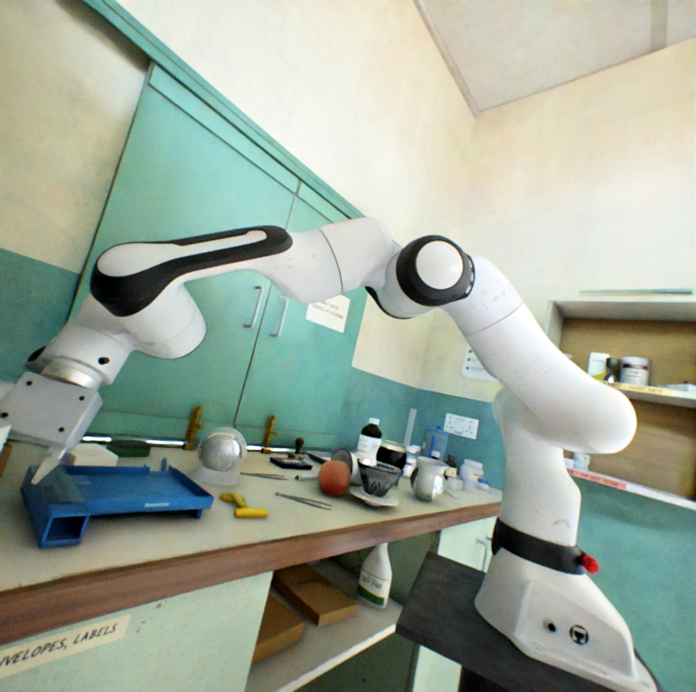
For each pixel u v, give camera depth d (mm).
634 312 1398
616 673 530
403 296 581
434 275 531
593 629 543
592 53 1749
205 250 497
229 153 1045
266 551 546
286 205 1203
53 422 478
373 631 902
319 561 1190
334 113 1373
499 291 605
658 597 1262
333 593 982
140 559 437
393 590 1078
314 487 929
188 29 978
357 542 706
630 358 1370
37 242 789
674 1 1521
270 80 1165
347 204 1386
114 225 855
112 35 860
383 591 1005
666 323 1410
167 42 943
